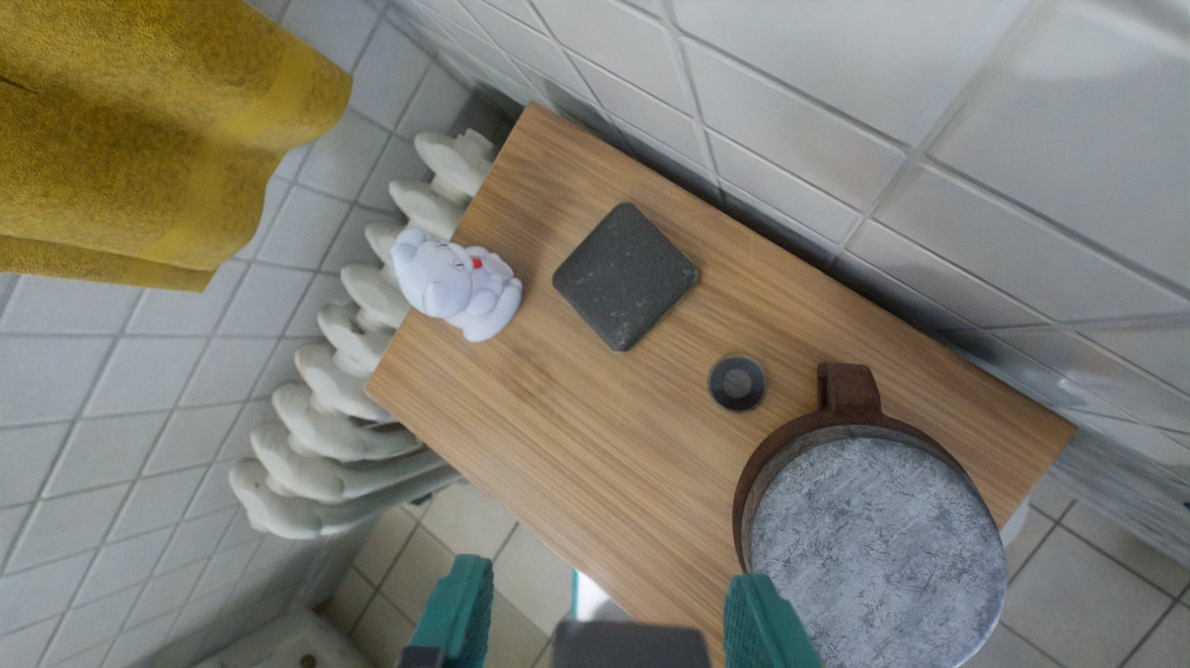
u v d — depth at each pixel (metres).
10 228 0.400
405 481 0.978
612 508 0.482
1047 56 0.130
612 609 1.149
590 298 0.472
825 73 0.198
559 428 0.497
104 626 0.857
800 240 0.484
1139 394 0.316
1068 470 0.859
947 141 0.191
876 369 0.429
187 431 0.776
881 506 0.269
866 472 0.273
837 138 0.242
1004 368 0.465
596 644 0.115
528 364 0.507
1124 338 0.255
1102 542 1.046
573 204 0.499
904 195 0.256
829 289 0.440
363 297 0.722
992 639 1.089
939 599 0.259
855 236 0.368
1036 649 1.070
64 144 0.398
